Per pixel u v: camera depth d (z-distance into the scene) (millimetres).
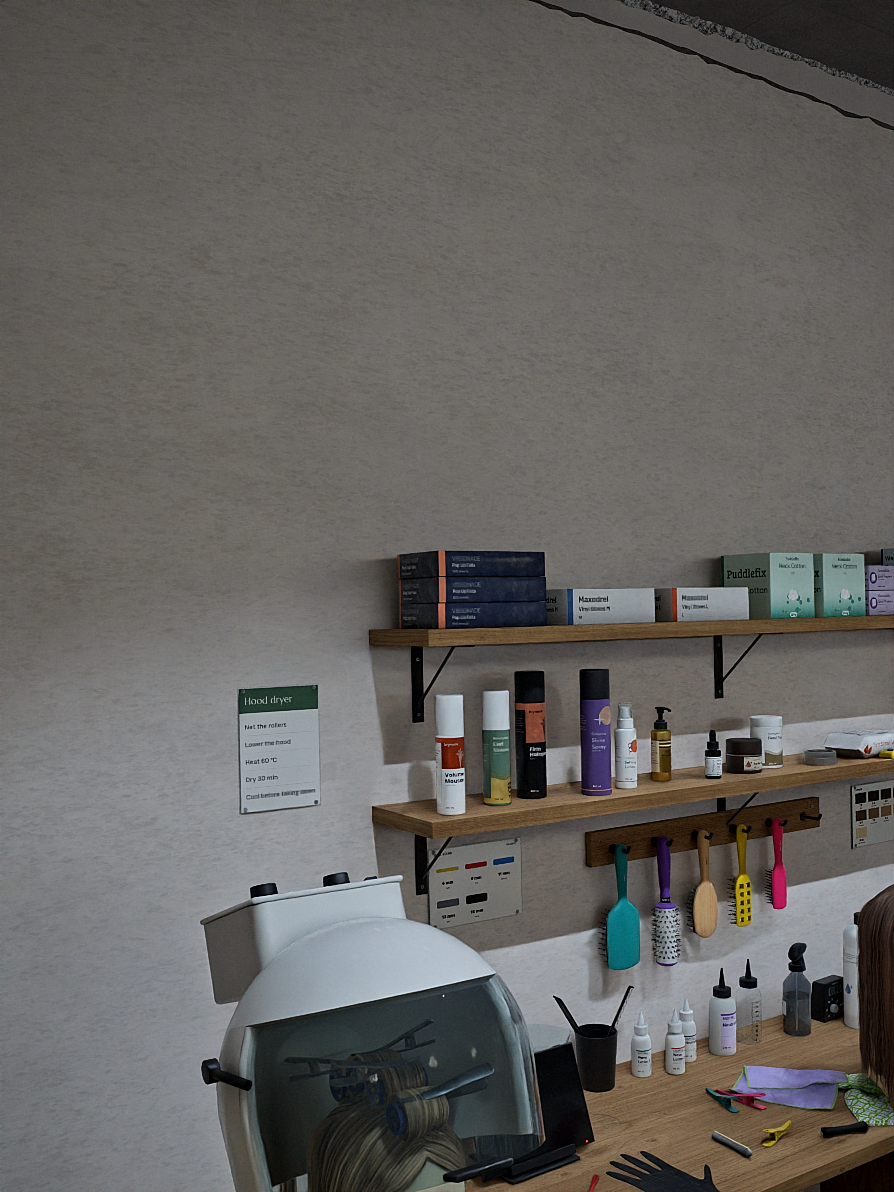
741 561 2484
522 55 2333
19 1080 1768
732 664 2597
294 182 2057
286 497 2034
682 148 2561
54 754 1812
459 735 2004
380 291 2144
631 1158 1968
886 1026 2059
